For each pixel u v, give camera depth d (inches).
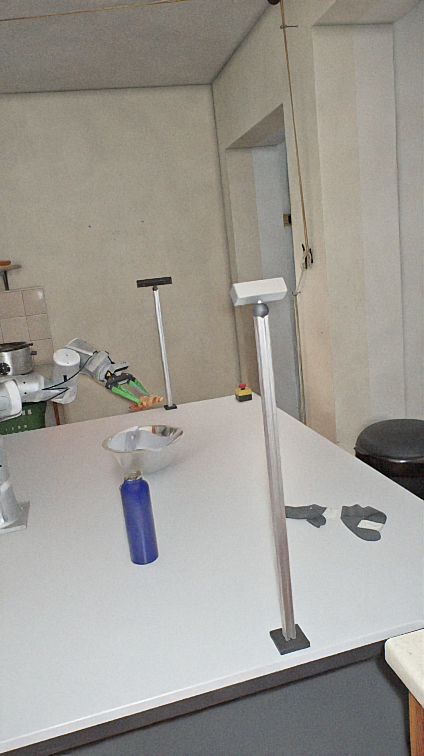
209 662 40.55
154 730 58.44
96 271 133.04
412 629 42.52
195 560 54.34
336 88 81.34
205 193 135.46
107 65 111.05
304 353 100.46
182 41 103.04
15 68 107.13
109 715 37.26
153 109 129.06
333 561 51.55
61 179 127.37
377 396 92.73
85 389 137.82
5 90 119.10
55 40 96.24
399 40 83.72
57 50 100.69
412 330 93.65
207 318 141.54
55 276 131.10
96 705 37.74
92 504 69.84
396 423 85.99
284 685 62.48
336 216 85.08
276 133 117.17
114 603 48.90
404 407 94.34
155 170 131.75
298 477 71.00
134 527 53.64
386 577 48.25
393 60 82.51
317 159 83.41
